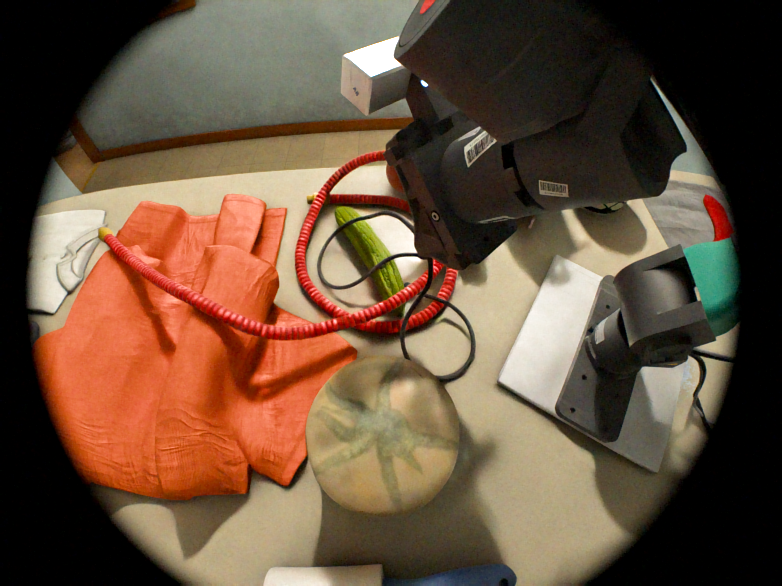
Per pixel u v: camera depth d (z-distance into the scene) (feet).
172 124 6.297
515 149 0.446
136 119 6.066
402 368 0.739
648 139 0.328
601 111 0.285
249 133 6.627
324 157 6.300
